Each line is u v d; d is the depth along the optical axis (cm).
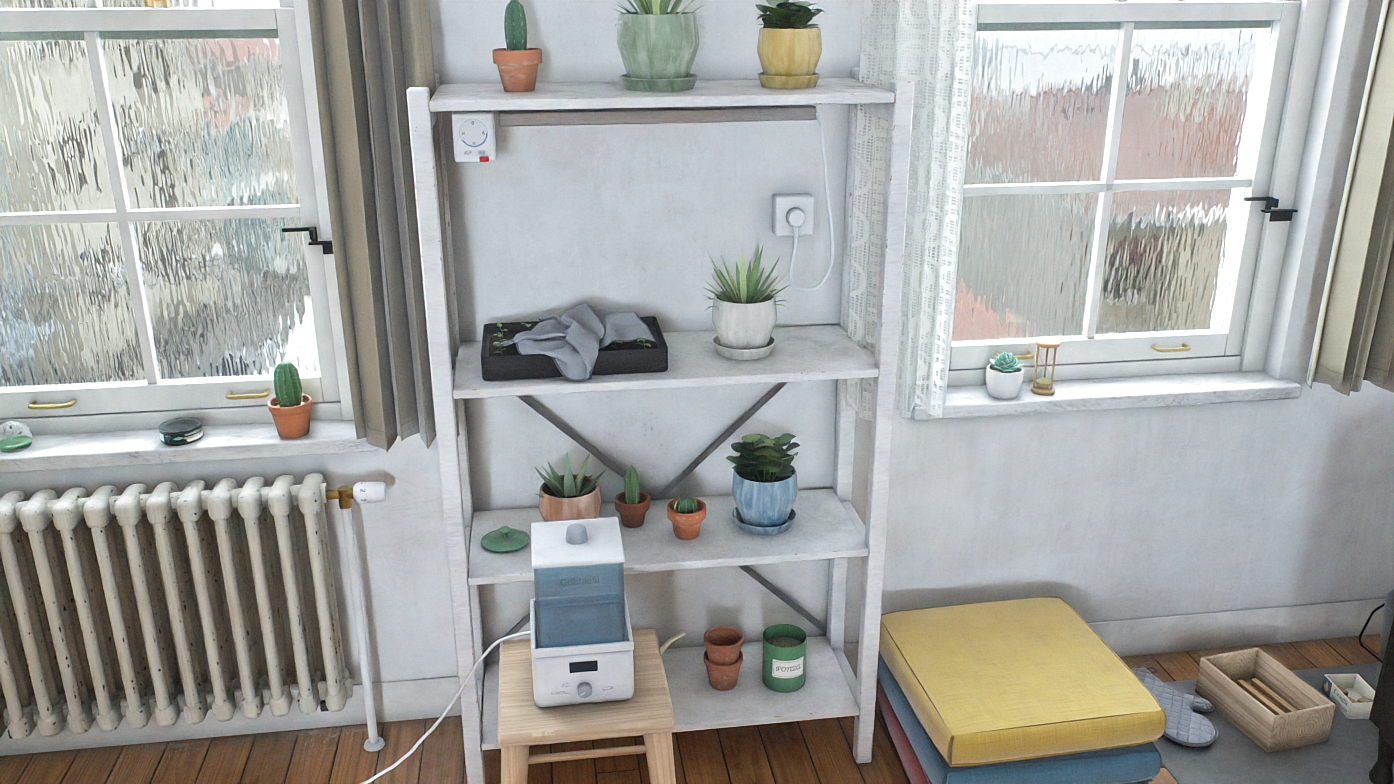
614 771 257.5
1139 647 298.9
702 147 237.9
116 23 221.3
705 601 275.9
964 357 272.3
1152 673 292.4
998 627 260.2
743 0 228.9
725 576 274.3
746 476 246.1
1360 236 251.7
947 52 226.1
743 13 229.7
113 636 256.8
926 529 277.8
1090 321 274.7
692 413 258.3
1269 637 304.0
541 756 235.9
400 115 214.5
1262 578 297.7
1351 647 303.2
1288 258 271.3
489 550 239.6
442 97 201.6
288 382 240.3
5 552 231.6
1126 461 279.3
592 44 227.6
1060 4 246.4
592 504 238.6
